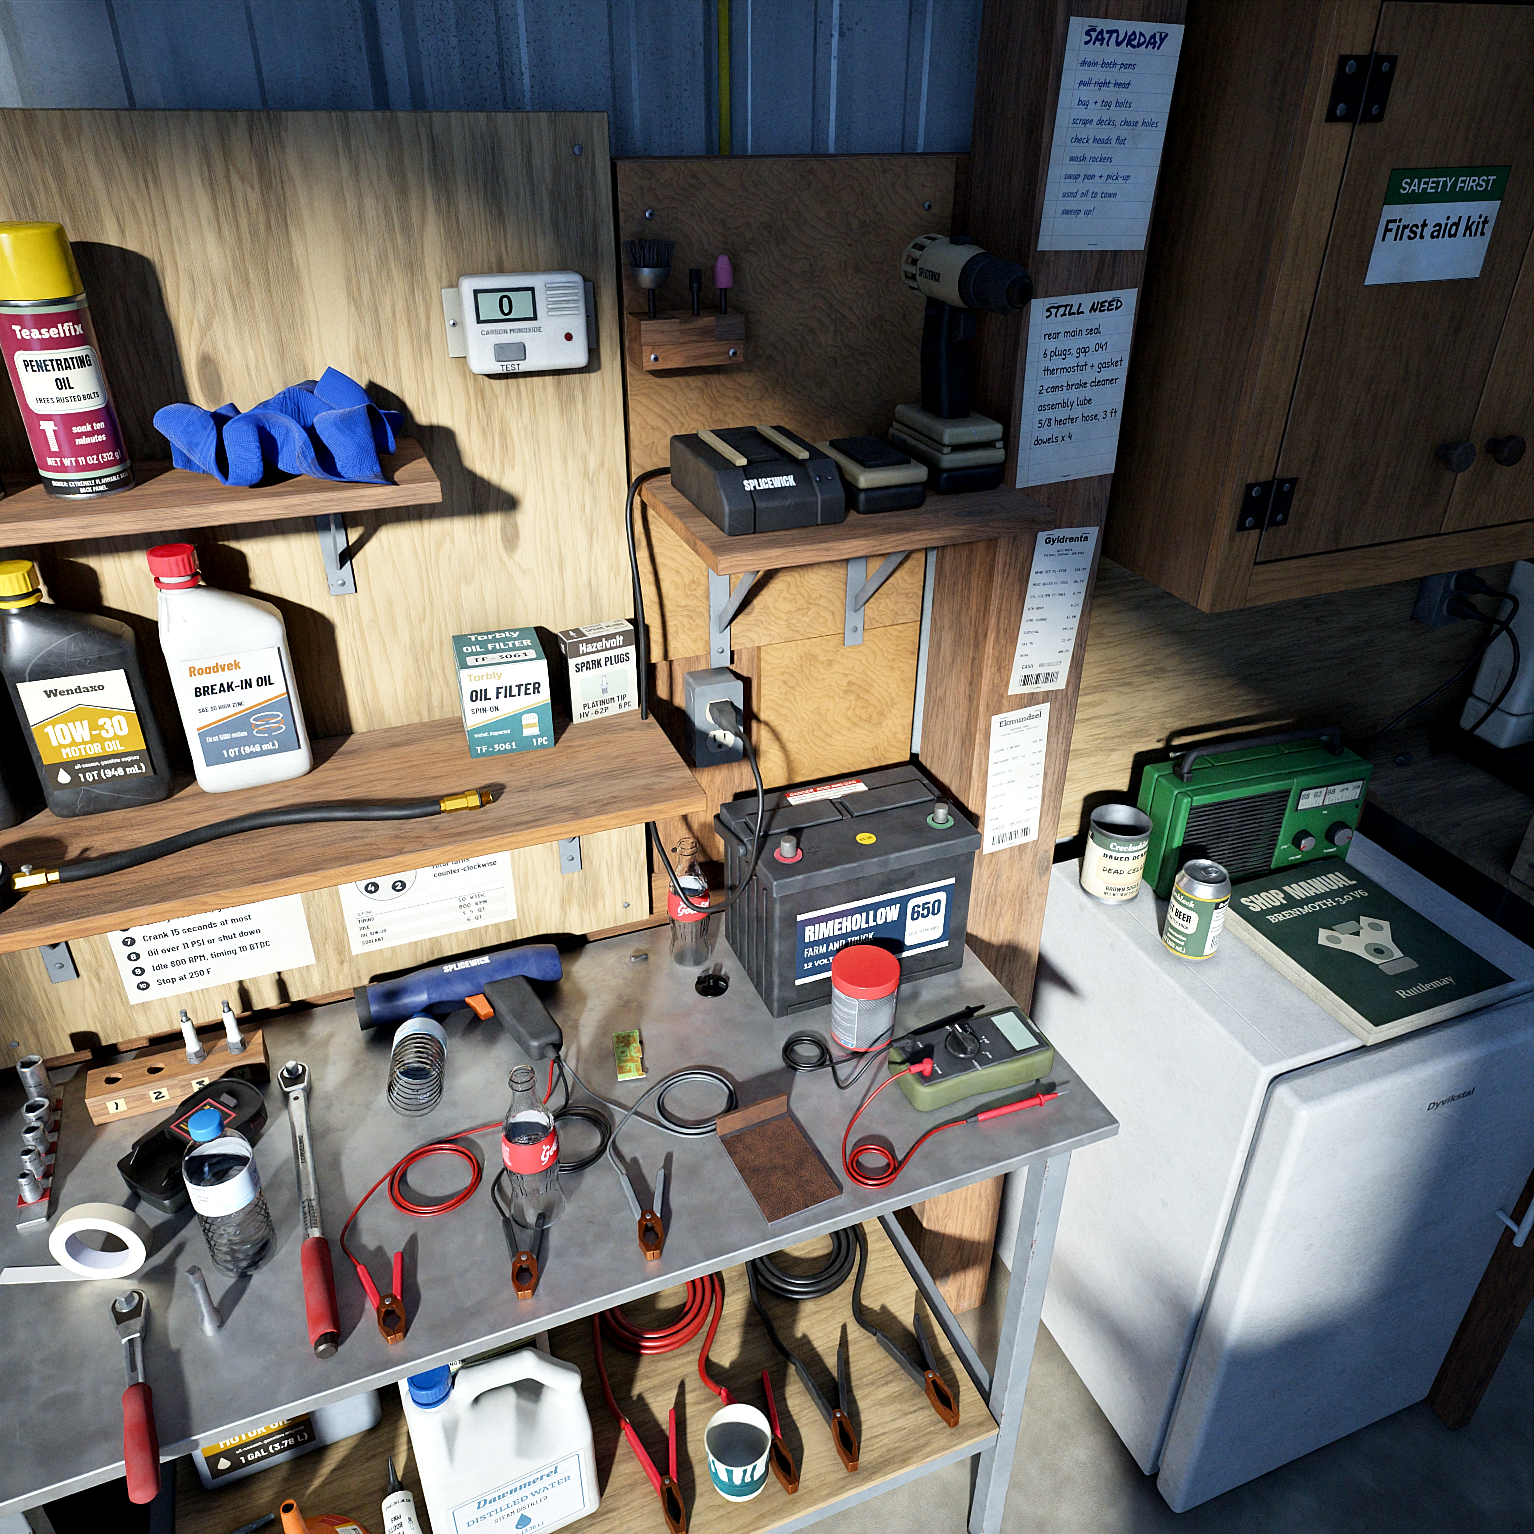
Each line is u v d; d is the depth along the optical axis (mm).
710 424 1258
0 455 1032
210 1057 1294
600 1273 1114
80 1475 954
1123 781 1760
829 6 1166
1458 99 1104
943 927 1444
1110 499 1407
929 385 1223
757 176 1159
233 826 1093
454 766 1212
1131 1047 1601
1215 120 1158
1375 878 1691
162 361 1044
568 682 1272
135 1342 1035
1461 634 1895
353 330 1089
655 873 1533
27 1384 1017
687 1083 1321
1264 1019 1438
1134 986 1569
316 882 1057
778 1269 1748
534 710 1221
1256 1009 1453
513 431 1185
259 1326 1065
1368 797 1789
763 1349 1651
